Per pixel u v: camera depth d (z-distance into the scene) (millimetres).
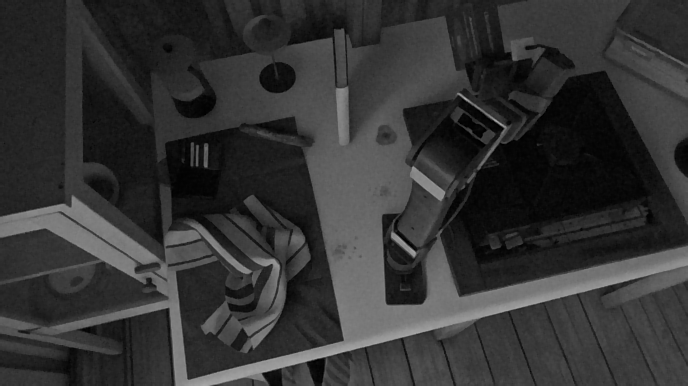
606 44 1196
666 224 978
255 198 1016
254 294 923
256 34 979
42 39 770
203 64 1176
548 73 798
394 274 949
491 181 928
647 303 1825
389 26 1290
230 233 950
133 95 1089
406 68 1168
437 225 774
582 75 1131
